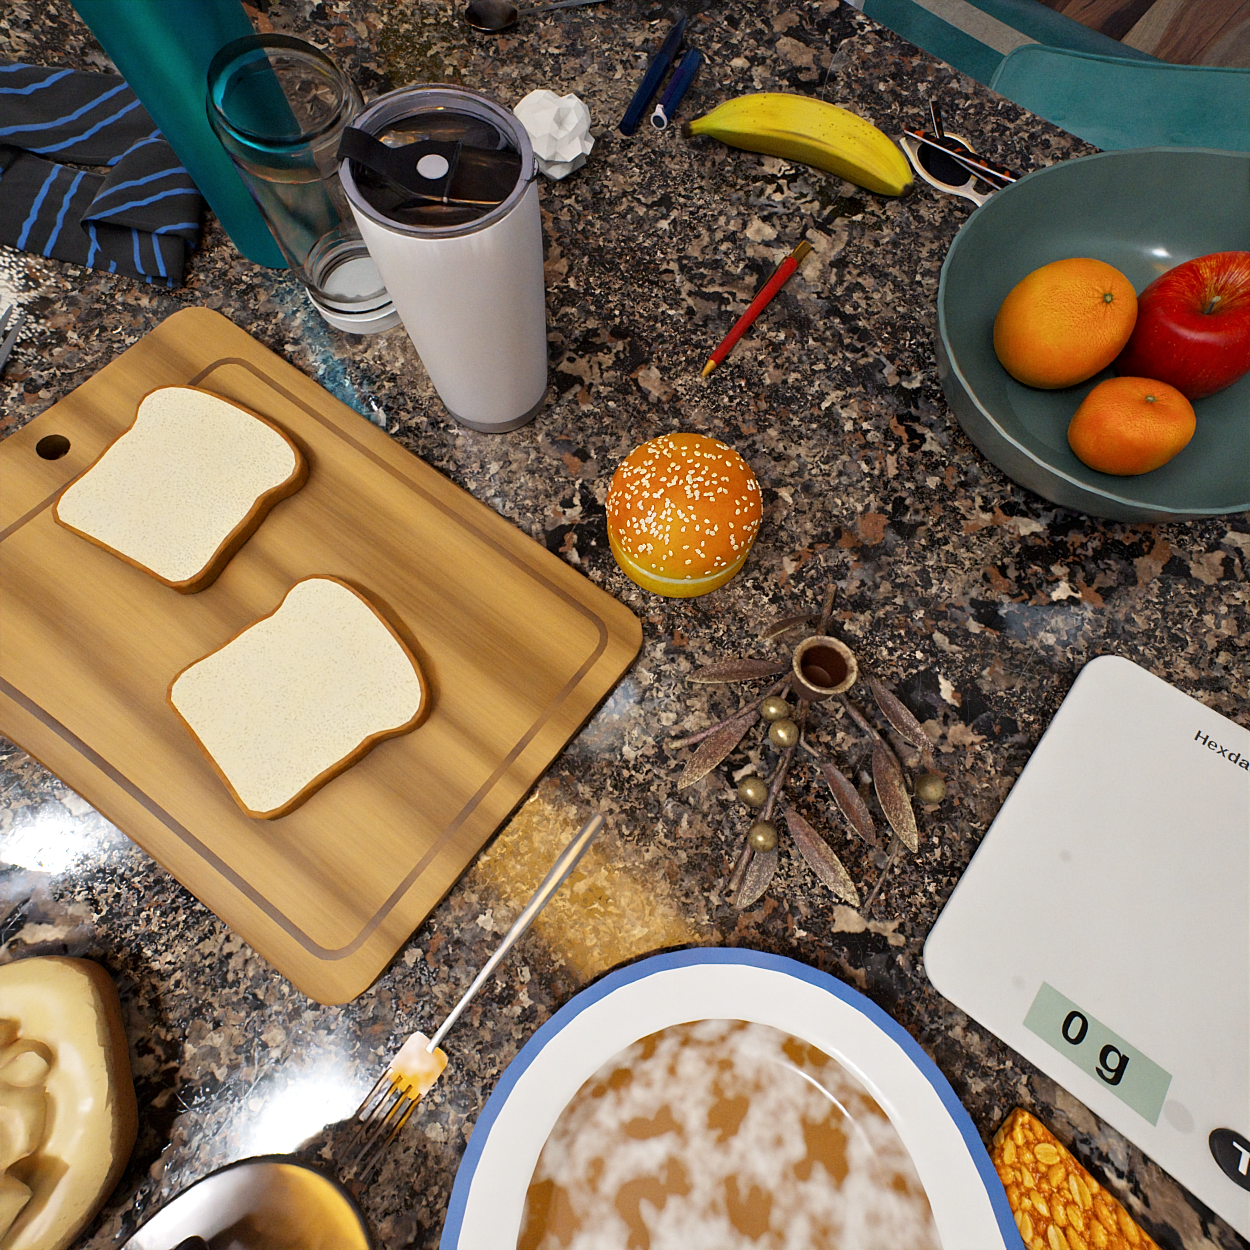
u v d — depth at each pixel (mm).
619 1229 376
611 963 417
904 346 549
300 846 417
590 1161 384
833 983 398
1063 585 494
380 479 488
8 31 602
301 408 502
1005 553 500
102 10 417
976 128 614
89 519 459
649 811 443
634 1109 391
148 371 507
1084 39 1924
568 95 558
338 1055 401
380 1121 392
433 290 381
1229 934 415
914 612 486
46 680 442
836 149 571
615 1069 392
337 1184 382
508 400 481
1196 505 483
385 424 518
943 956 406
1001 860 422
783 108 569
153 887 424
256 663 435
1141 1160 399
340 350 536
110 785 425
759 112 569
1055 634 484
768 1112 392
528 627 459
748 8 649
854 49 638
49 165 570
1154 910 417
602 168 594
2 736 448
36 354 526
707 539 431
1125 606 491
